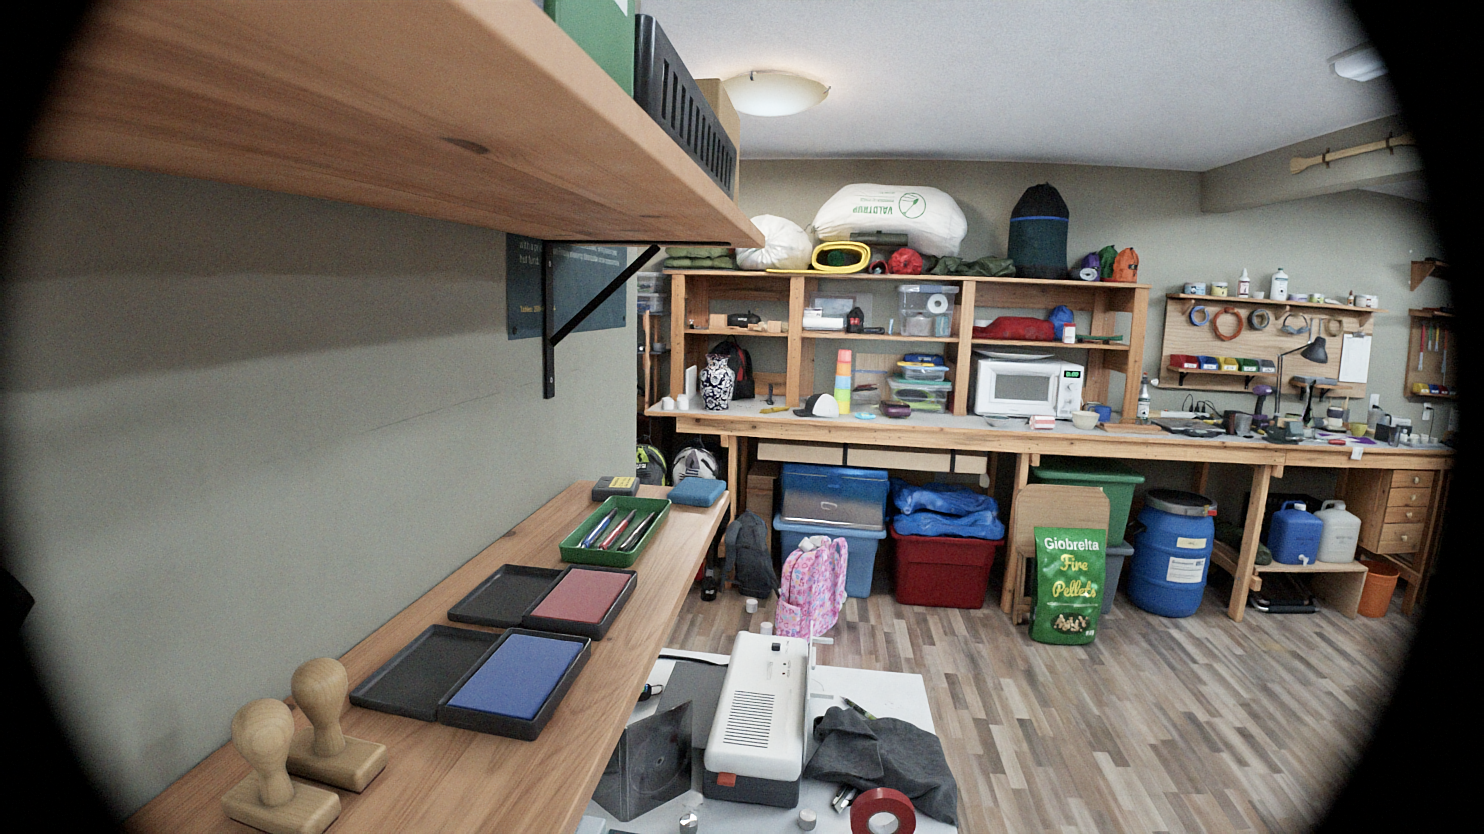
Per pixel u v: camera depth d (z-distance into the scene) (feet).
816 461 11.096
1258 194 9.652
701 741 3.182
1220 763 6.826
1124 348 10.911
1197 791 6.418
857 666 9.279
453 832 1.060
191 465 1.164
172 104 0.645
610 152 0.975
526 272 2.586
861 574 11.325
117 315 0.995
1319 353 10.222
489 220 1.972
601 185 1.285
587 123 0.805
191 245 1.138
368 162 1.043
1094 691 8.522
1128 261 11.007
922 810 2.836
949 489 11.507
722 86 2.299
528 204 1.590
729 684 3.452
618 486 2.939
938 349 12.697
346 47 0.525
